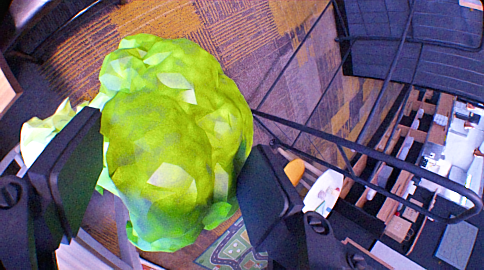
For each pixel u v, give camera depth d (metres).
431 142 2.539
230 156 0.097
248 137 0.116
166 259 1.282
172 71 0.072
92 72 0.700
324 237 0.056
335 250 0.052
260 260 2.143
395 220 2.104
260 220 0.073
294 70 1.438
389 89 3.112
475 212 0.349
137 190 0.055
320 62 1.602
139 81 0.070
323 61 1.624
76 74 0.659
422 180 6.096
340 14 1.362
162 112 0.063
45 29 0.507
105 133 0.061
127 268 0.309
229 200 0.094
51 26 0.520
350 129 2.449
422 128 3.064
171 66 0.072
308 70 1.538
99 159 0.068
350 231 2.492
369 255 2.114
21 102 0.530
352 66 1.747
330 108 1.946
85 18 0.600
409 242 2.000
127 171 0.055
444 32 0.897
